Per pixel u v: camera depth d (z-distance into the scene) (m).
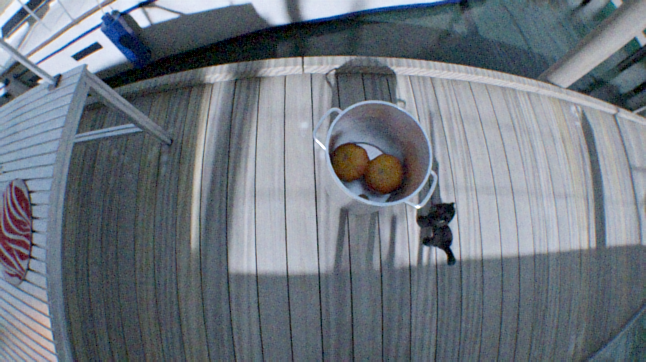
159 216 1.115
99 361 0.891
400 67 1.228
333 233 1.111
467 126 1.244
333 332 1.008
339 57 1.231
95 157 1.185
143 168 1.171
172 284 1.041
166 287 1.035
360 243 1.103
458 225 1.126
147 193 1.140
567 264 1.054
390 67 1.231
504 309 1.014
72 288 0.990
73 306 0.962
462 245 1.099
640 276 0.973
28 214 0.410
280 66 1.214
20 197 0.419
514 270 1.062
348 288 1.056
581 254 1.064
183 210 1.125
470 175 1.180
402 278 1.066
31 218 0.410
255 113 1.242
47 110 0.493
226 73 1.210
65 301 0.964
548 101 1.322
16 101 0.513
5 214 0.403
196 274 1.057
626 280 0.984
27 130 0.477
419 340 0.994
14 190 0.423
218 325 1.004
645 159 1.265
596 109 1.351
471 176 1.179
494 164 1.197
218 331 0.997
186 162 1.180
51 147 0.461
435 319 1.017
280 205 1.137
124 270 1.042
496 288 1.043
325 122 1.231
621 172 1.213
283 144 1.203
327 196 1.148
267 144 1.203
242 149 1.197
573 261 1.057
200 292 1.038
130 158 1.183
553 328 0.961
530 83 1.250
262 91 1.271
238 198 1.143
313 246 1.097
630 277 0.985
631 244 1.056
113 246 1.068
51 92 0.512
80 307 0.966
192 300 1.027
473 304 1.028
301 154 1.192
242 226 1.114
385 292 1.051
